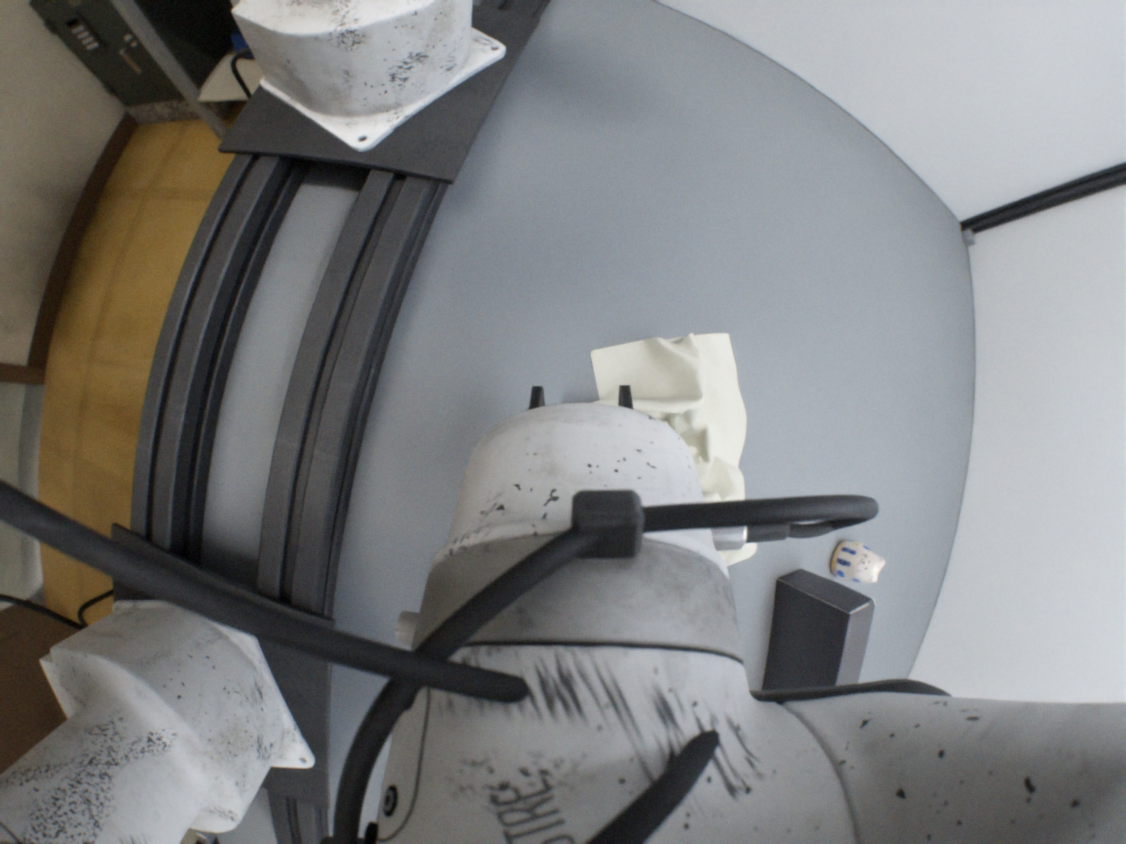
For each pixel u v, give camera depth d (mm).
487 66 196
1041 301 264
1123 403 150
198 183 749
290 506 186
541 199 251
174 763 84
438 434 239
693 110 277
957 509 361
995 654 245
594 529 63
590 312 258
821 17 218
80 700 77
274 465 181
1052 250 237
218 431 207
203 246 167
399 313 233
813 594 248
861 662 215
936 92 224
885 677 338
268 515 180
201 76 564
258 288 212
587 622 57
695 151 276
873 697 54
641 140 266
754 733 53
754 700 65
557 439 105
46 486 611
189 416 174
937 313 349
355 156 181
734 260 281
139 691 91
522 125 247
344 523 223
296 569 183
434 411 238
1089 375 197
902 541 331
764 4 233
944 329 352
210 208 167
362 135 178
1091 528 174
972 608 301
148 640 115
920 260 344
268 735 144
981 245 357
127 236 691
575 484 93
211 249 174
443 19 133
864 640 214
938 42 166
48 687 351
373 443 230
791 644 263
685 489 101
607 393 258
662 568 67
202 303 169
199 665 128
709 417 273
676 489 99
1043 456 255
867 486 314
